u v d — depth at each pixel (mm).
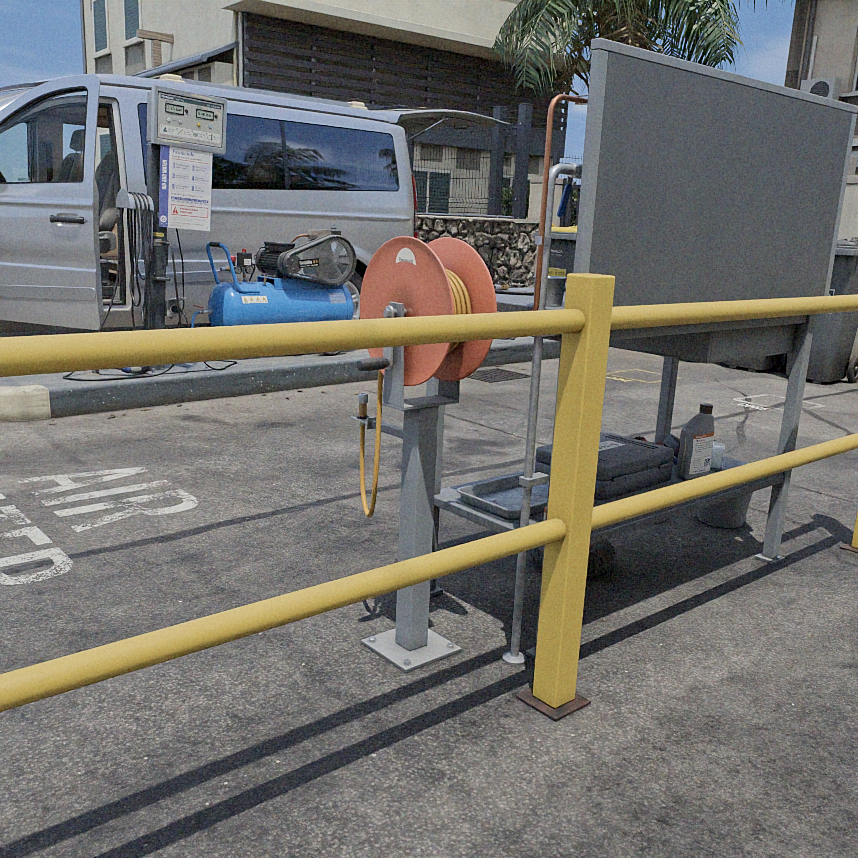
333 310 5556
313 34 14554
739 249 2233
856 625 2377
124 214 5603
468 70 16602
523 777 1661
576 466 1748
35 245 4765
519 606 2063
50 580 2434
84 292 4709
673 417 4909
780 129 2236
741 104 2098
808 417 5071
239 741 1734
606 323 1708
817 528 3145
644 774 1687
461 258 1910
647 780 1669
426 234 9342
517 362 6585
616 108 1807
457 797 1595
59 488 3210
